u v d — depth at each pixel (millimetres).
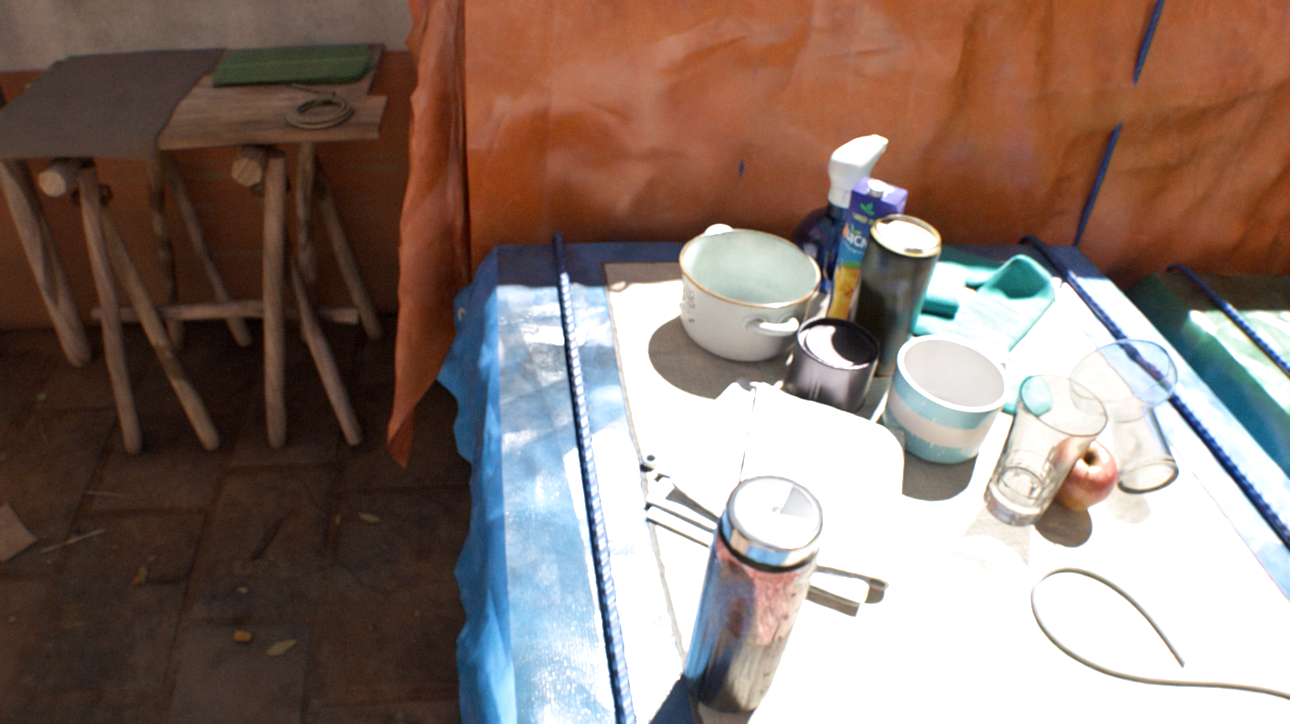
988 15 936
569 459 677
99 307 1519
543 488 649
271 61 1473
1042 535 654
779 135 994
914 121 985
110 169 1714
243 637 1352
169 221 1829
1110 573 627
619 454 687
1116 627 585
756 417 690
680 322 836
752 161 1008
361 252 1991
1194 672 555
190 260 1907
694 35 869
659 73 896
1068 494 650
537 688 516
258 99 1356
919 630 574
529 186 965
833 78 968
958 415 667
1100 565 633
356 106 1347
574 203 1000
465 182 961
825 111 987
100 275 1351
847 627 572
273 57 1492
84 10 1485
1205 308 1061
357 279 1910
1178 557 645
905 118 984
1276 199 1218
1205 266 1271
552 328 810
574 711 506
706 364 787
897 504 644
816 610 582
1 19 1456
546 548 604
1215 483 723
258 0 1559
